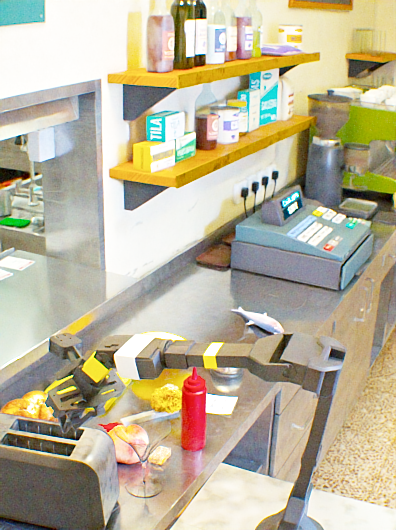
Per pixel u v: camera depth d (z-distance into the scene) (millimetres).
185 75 1826
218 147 2283
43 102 1674
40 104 1737
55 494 1212
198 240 2610
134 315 2147
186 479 1424
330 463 2863
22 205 3365
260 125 2665
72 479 1191
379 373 3564
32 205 3350
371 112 3180
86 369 1090
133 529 1275
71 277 2000
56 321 1737
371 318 2982
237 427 1605
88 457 1212
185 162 2078
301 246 2358
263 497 1319
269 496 1322
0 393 1709
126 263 2201
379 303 3471
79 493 1200
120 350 1050
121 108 1998
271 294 2310
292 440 2195
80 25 1740
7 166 5437
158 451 1490
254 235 2431
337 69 3828
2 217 3220
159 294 2296
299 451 2315
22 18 1533
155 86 1925
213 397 1724
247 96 2495
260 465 2056
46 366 1845
